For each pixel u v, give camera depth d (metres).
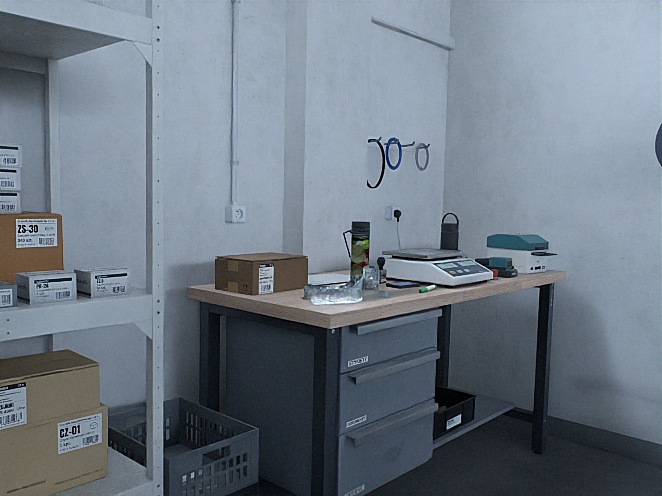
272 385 1.950
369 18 2.720
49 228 1.641
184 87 2.188
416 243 3.328
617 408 2.908
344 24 2.603
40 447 1.402
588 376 2.991
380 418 1.925
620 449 2.901
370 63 2.933
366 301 1.874
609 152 2.878
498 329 3.299
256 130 2.446
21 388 1.371
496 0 3.219
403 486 2.535
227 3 2.298
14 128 1.780
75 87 1.902
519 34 3.144
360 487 1.861
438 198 3.455
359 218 2.771
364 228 2.158
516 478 2.633
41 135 1.837
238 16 2.315
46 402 1.413
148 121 1.450
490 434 3.124
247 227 2.449
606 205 2.898
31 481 1.393
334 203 2.640
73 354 1.566
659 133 2.576
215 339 2.097
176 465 1.607
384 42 2.999
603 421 2.954
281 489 2.059
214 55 2.273
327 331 1.707
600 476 2.671
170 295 2.209
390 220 3.141
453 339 3.489
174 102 2.163
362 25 2.689
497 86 3.238
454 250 2.481
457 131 3.409
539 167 3.106
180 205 2.212
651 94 2.747
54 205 1.831
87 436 1.479
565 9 2.983
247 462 1.791
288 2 2.507
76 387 1.461
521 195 3.177
